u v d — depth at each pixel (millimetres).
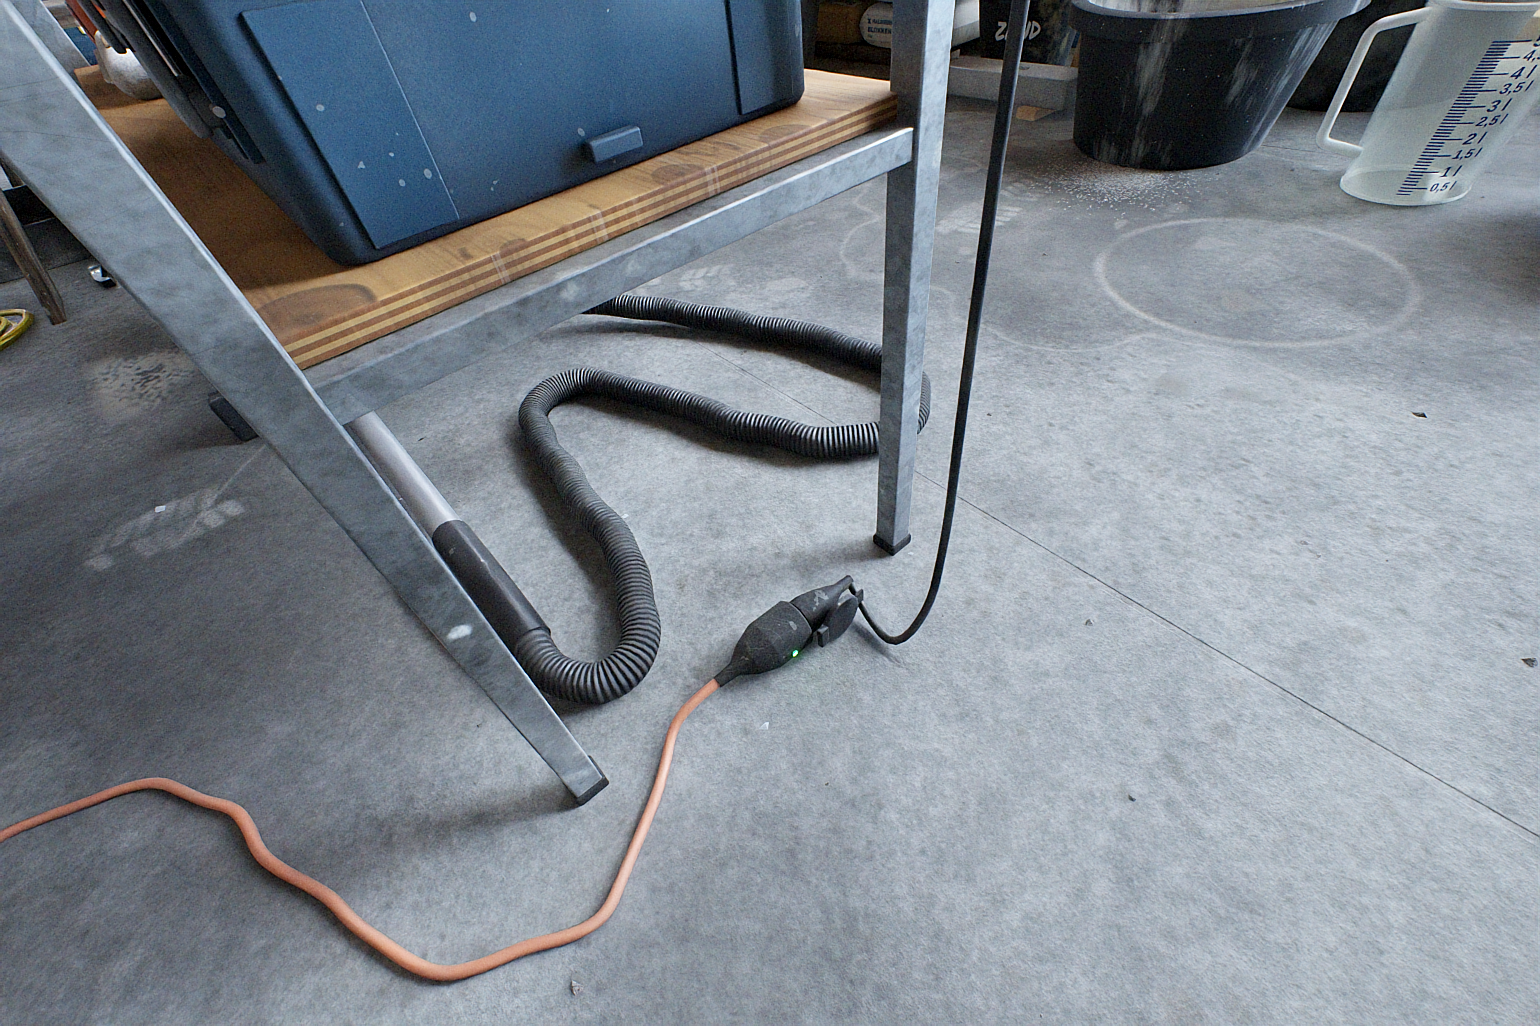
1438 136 987
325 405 255
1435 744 496
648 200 314
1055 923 442
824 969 438
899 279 460
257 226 335
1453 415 729
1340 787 482
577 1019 434
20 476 948
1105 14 1134
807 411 858
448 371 279
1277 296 925
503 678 396
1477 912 426
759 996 432
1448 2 922
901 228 433
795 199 354
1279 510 663
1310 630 569
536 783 549
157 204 196
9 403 1099
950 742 535
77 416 1050
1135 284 989
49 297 1279
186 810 567
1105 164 1313
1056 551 657
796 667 598
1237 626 579
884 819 499
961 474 747
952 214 1227
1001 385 852
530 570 716
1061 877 460
